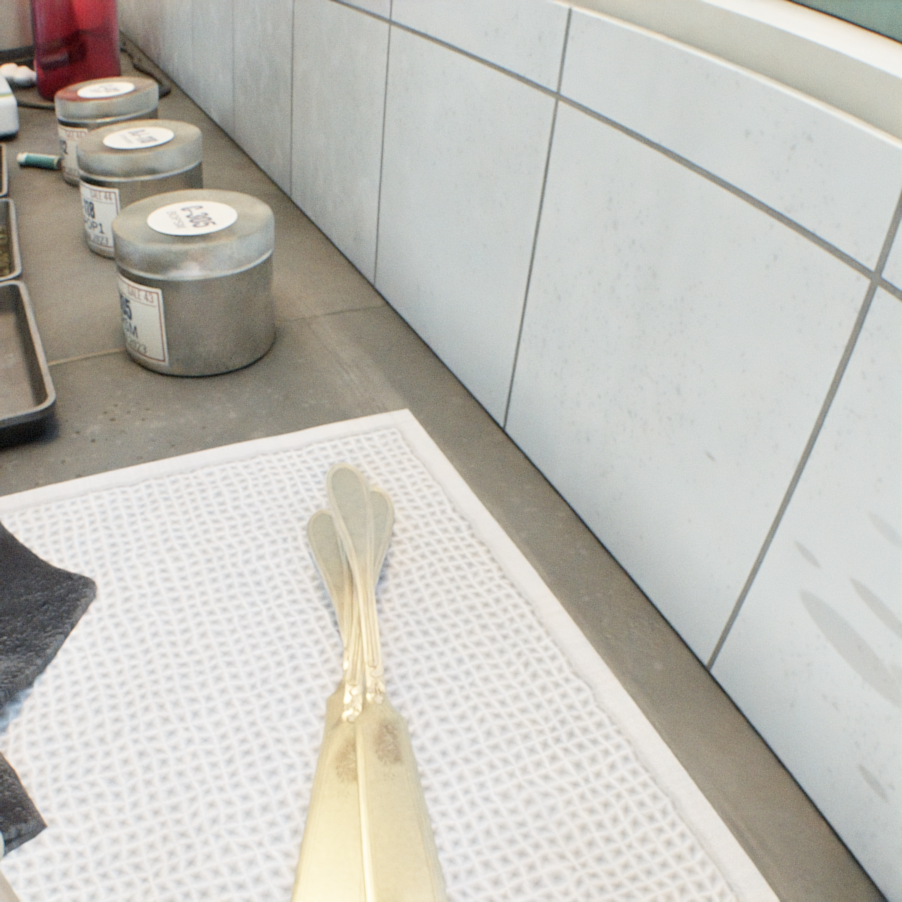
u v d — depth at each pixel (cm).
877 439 20.7
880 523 21.3
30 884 22.5
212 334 39.6
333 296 47.8
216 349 40.2
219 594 30.7
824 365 21.7
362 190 46.5
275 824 24.6
